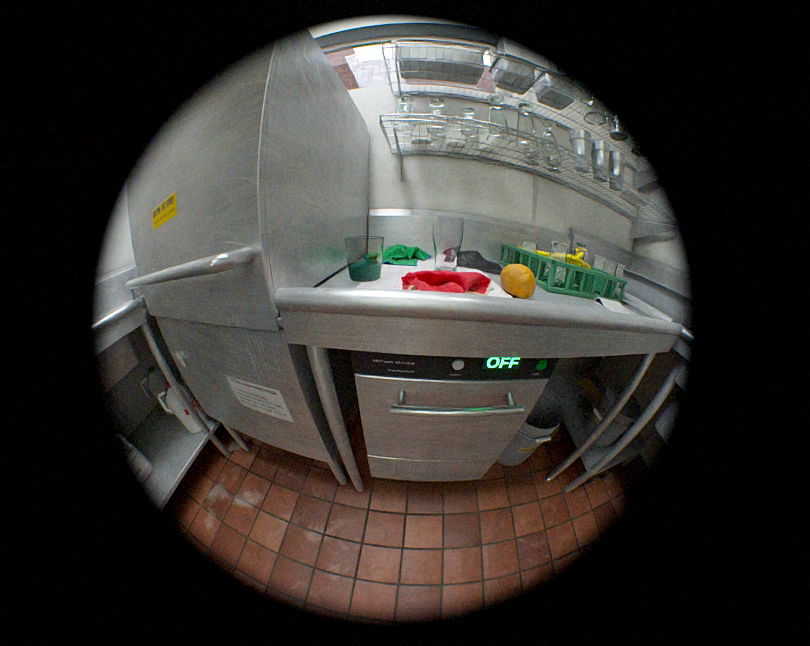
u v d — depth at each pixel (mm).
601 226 663
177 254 254
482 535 468
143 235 235
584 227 698
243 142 166
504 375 395
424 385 426
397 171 749
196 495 436
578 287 431
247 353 359
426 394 438
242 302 283
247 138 164
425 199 795
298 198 304
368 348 283
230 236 233
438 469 616
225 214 217
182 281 281
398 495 686
